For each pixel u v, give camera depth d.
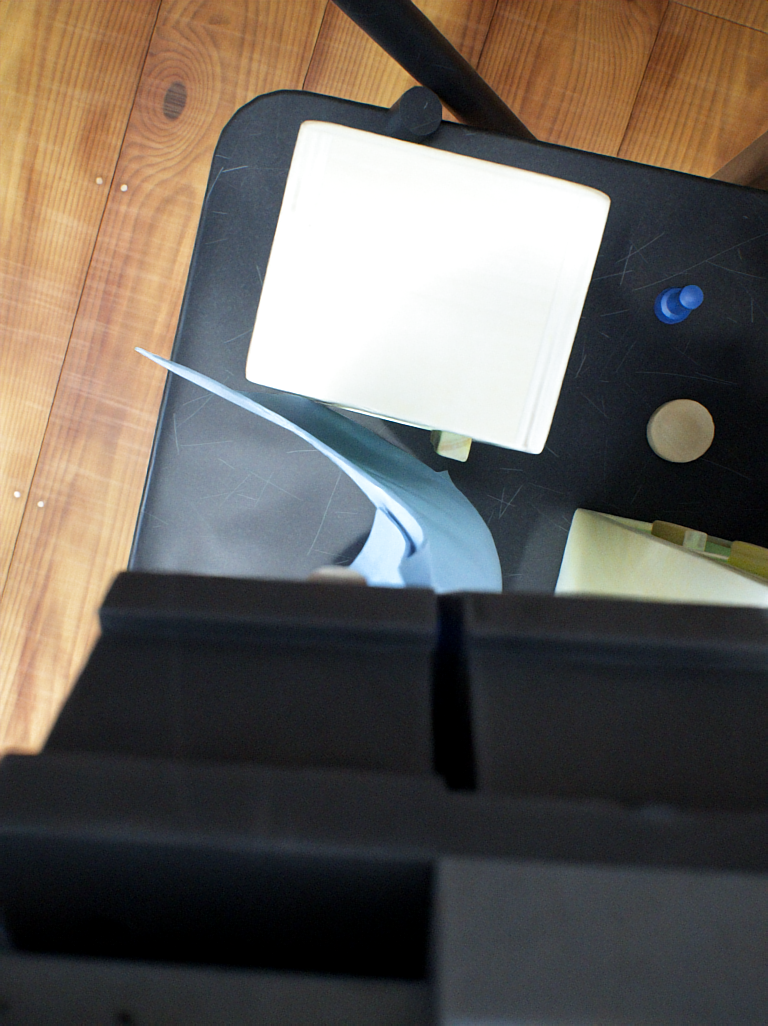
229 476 0.405
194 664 0.055
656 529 0.323
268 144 0.386
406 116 0.361
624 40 0.800
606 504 0.401
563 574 0.395
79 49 0.816
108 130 0.825
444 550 0.202
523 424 0.190
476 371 0.190
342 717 0.051
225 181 0.388
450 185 0.185
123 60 0.816
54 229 0.838
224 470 0.405
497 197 0.185
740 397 0.393
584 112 0.809
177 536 0.410
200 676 0.054
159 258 0.838
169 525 0.409
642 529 0.391
